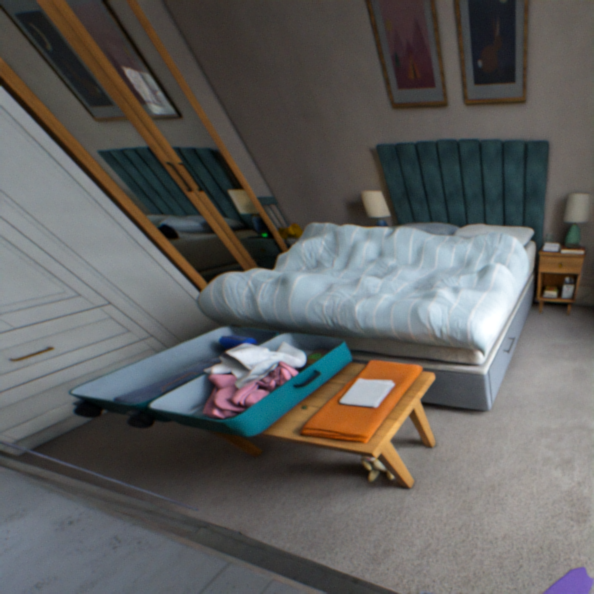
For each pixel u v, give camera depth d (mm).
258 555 775
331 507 1042
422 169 2041
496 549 924
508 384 1662
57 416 1288
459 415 1445
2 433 1163
